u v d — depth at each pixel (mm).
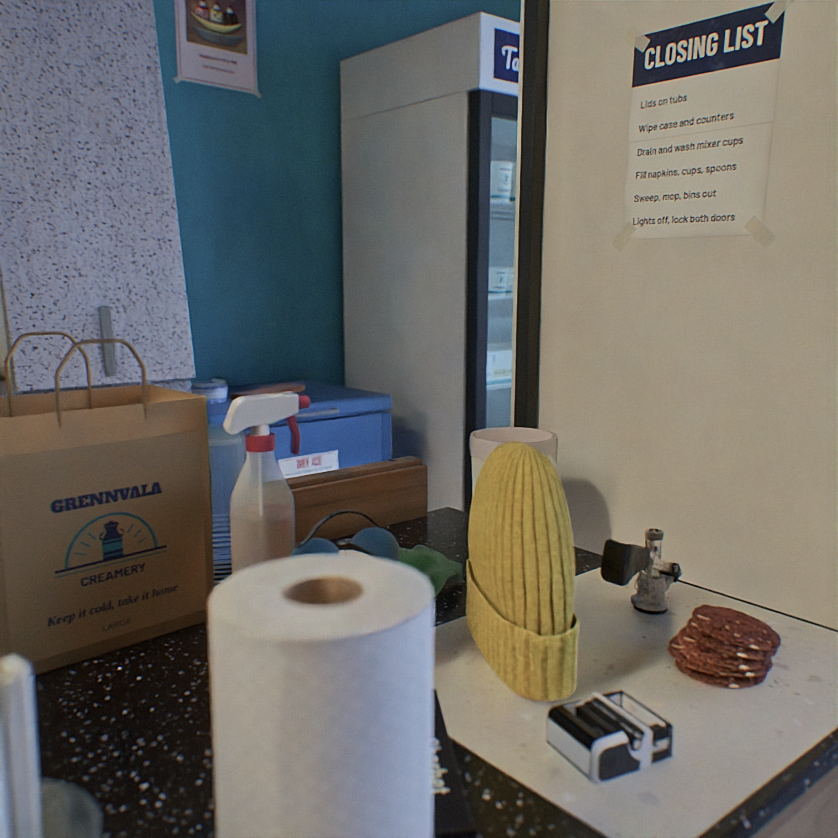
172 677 836
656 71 1145
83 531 855
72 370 2003
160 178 2148
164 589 927
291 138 3057
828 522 1033
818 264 1007
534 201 1309
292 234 3113
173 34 2726
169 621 938
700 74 1097
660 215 1164
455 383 2815
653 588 986
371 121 3006
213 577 970
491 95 2610
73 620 860
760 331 1072
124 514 883
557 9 1263
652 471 1222
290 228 3104
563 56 1263
